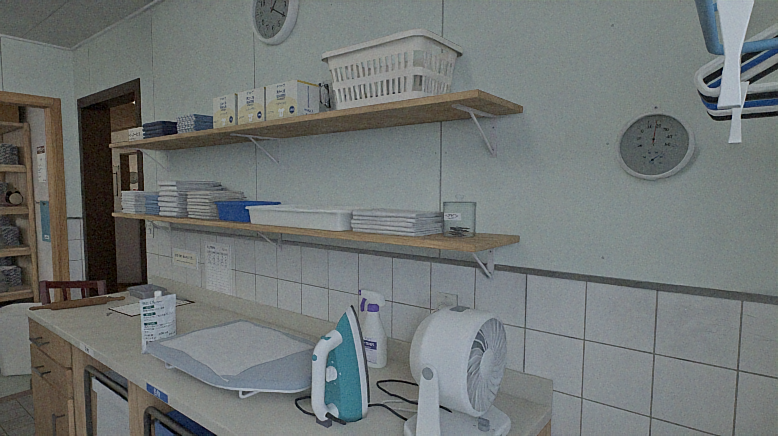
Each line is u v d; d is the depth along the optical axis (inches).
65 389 71.70
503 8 47.03
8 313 130.99
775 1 33.78
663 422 40.05
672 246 38.85
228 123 66.81
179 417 60.79
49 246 147.74
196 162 87.02
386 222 47.36
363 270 61.48
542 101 45.07
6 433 102.50
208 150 84.10
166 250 96.81
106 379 65.39
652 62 38.98
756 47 16.11
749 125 35.16
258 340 56.63
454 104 41.62
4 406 115.10
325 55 50.15
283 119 54.50
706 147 36.95
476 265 50.50
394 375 53.51
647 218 39.91
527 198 46.61
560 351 45.39
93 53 115.57
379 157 58.58
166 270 97.35
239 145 77.83
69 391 71.48
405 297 57.26
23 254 153.67
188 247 90.85
